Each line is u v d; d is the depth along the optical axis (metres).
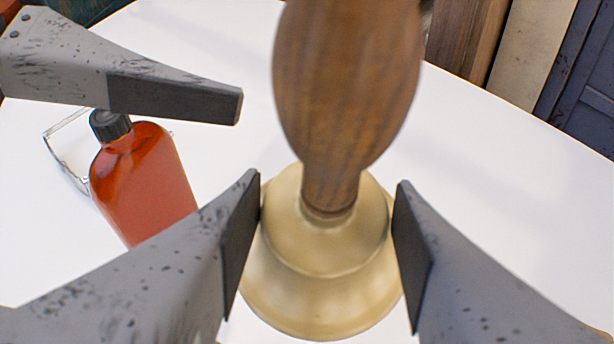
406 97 0.064
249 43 0.719
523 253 0.462
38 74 0.151
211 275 0.090
